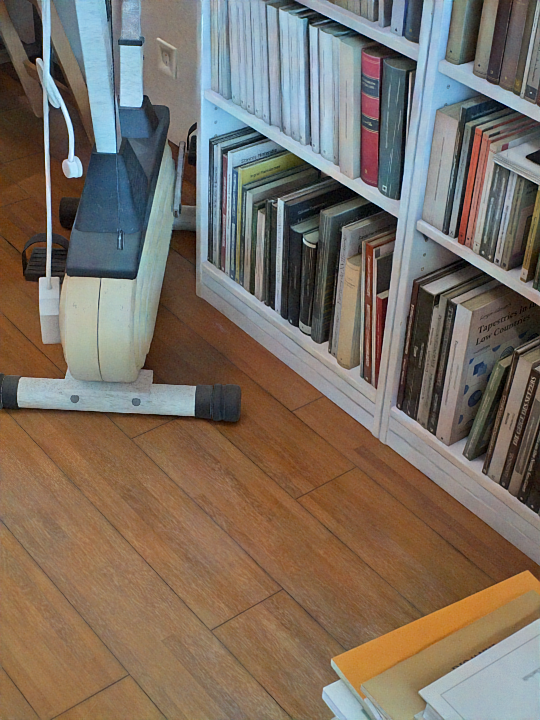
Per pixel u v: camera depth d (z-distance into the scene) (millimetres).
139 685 1867
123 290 2179
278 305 2499
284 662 1913
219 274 2624
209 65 2387
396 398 2279
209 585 2035
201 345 2574
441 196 1974
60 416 2370
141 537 2118
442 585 2056
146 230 2306
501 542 2143
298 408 2419
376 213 2332
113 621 1965
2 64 3676
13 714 1815
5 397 2335
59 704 1833
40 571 2045
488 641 707
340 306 2321
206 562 2077
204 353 2552
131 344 2195
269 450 2314
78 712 1823
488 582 2065
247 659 1915
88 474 2241
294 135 2241
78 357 2206
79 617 1969
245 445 2323
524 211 1858
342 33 2068
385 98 2002
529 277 1889
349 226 2234
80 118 3406
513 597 749
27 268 2498
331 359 2395
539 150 1836
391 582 2057
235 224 2518
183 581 2040
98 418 2370
